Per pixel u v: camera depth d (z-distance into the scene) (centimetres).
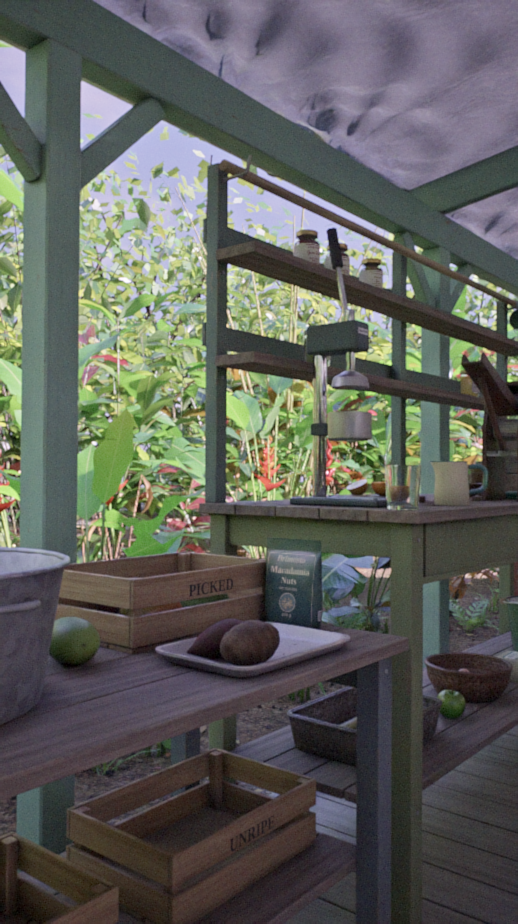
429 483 303.9
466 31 209.2
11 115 153.9
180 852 121.8
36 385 159.2
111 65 172.6
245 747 187.6
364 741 144.8
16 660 94.3
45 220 158.1
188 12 193.0
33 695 99.6
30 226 161.4
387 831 145.2
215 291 188.0
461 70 222.3
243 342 201.6
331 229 188.1
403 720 154.1
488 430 214.5
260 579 158.6
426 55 218.0
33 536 159.1
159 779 154.0
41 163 159.3
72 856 136.0
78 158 164.2
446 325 267.0
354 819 206.4
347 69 222.0
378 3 194.0
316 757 181.3
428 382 285.6
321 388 183.2
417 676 155.0
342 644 135.7
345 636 137.3
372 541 160.5
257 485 752.3
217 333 187.5
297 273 198.7
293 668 123.0
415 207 287.4
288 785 154.6
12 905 125.1
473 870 180.2
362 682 145.2
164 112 187.3
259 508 175.7
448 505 178.0
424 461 305.4
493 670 239.8
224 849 129.9
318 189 243.2
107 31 171.8
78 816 135.1
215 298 187.9
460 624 547.8
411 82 228.5
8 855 124.6
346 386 182.6
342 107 249.3
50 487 158.3
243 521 182.8
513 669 247.3
